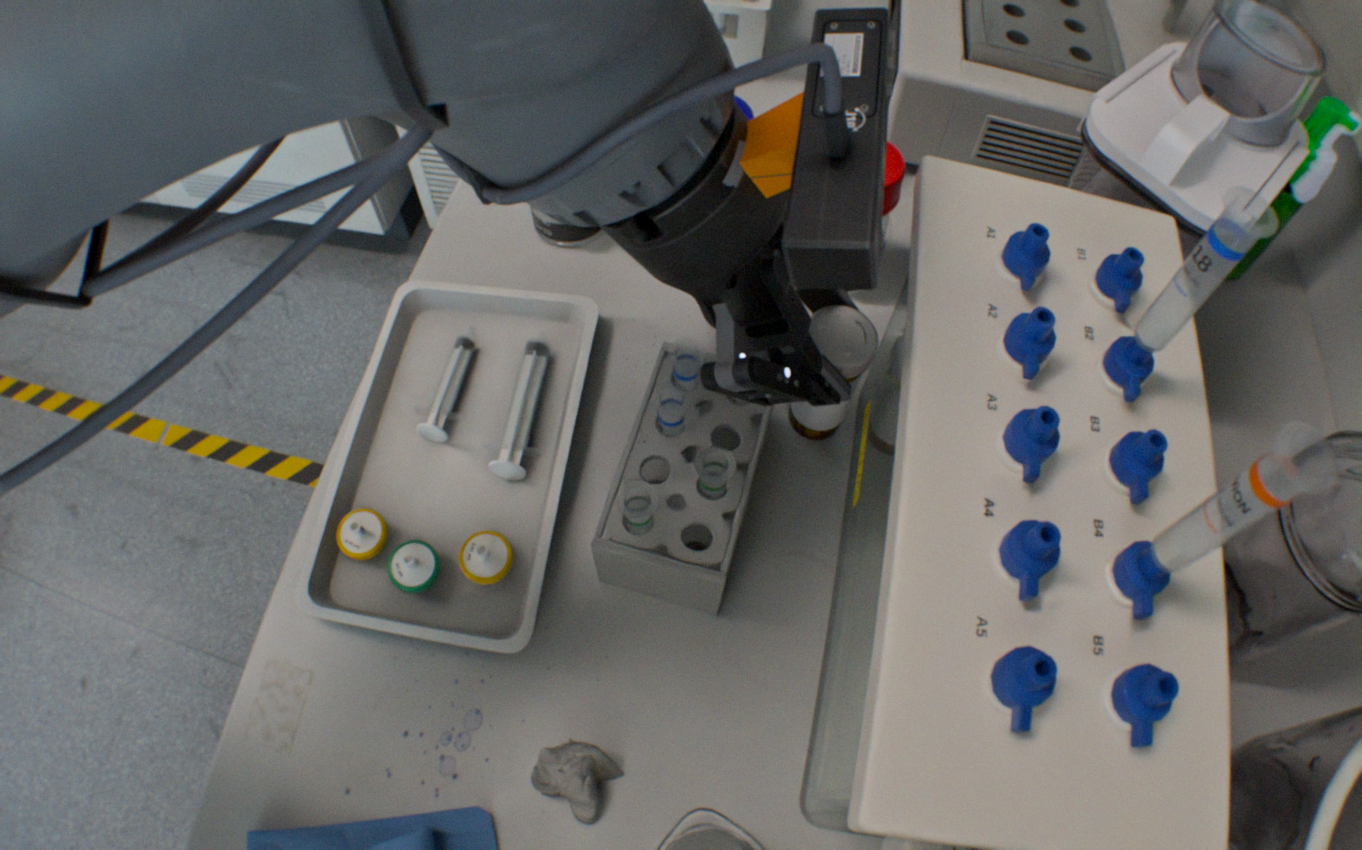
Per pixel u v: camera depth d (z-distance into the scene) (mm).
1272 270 570
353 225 1580
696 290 334
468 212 570
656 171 266
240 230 204
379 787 379
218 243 1714
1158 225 331
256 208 202
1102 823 210
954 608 245
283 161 1438
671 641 424
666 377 434
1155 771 218
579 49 188
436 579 423
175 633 1273
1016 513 261
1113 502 263
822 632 427
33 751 1142
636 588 429
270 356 1563
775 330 376
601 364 508
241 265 1682
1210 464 271
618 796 383
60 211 153
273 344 1578
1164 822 209
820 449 482
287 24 143
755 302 345
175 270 1675
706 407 461
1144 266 318
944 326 298
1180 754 220
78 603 1285
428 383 496
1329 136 433
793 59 228
